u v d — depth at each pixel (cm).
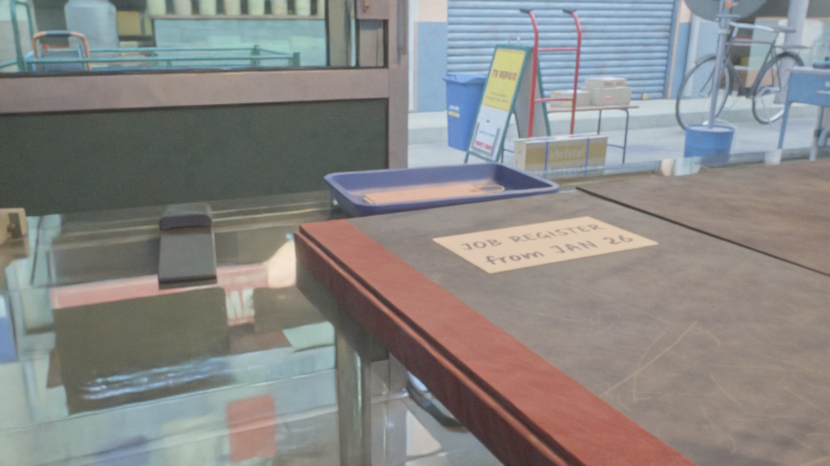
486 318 29.2
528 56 408.1
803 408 22.6
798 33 751.4
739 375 24.7
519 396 23.2
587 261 36.0
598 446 20.5
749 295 31.8
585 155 399.3
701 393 23.5
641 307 30.4
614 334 27.8
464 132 459.8
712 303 30.9
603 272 34.5
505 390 23.5
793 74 406.5
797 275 34.3
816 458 20.1
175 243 42.6
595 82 496.6
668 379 24.4
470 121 457.6
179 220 44.9
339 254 36.8
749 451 20.4
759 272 34.6
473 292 31.9
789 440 20.9
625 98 503.4
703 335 27.8
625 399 23.1
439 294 31.6
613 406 22.7
